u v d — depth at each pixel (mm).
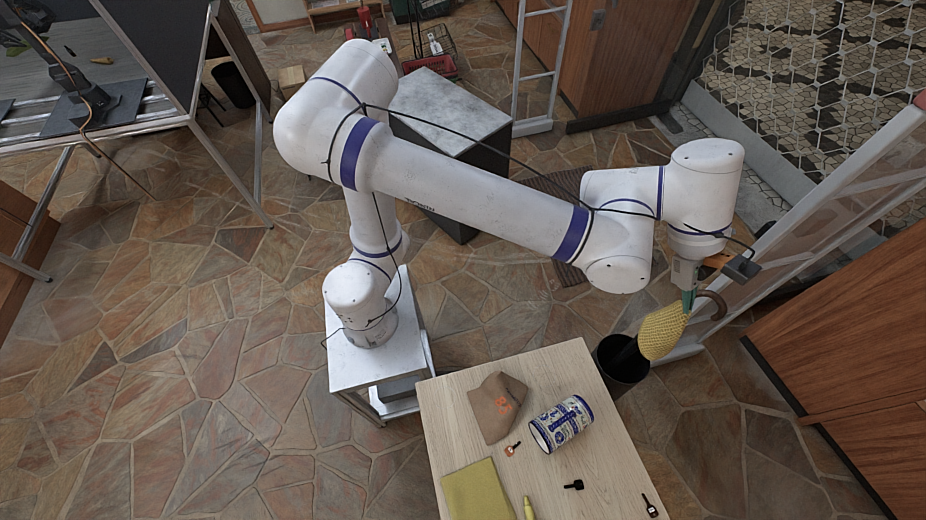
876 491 1458
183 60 1868
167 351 2055
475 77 3400
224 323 2132
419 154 605
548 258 2255
